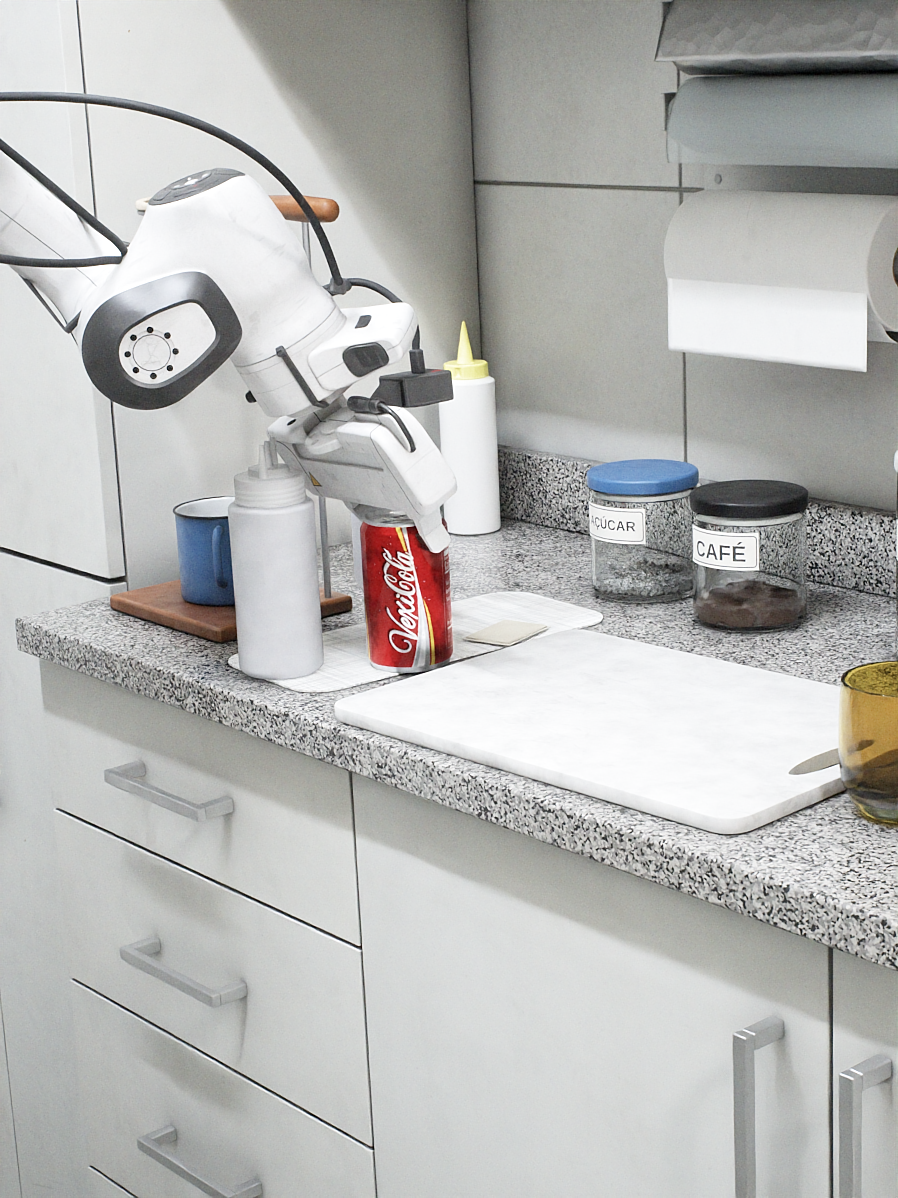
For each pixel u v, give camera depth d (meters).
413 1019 1.588
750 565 1.726
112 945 1.922
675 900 1.346
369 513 1.685
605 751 1.446
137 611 1.873
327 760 1.571
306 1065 1.714
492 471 2.119
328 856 1.631
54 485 2.002
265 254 1.545
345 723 1.567
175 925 1.829
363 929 1.615
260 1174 1.803
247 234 1.537
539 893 1.447
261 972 1.738
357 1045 1.652
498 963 1.497
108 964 1.935
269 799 1.678
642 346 2.026
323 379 1.576
